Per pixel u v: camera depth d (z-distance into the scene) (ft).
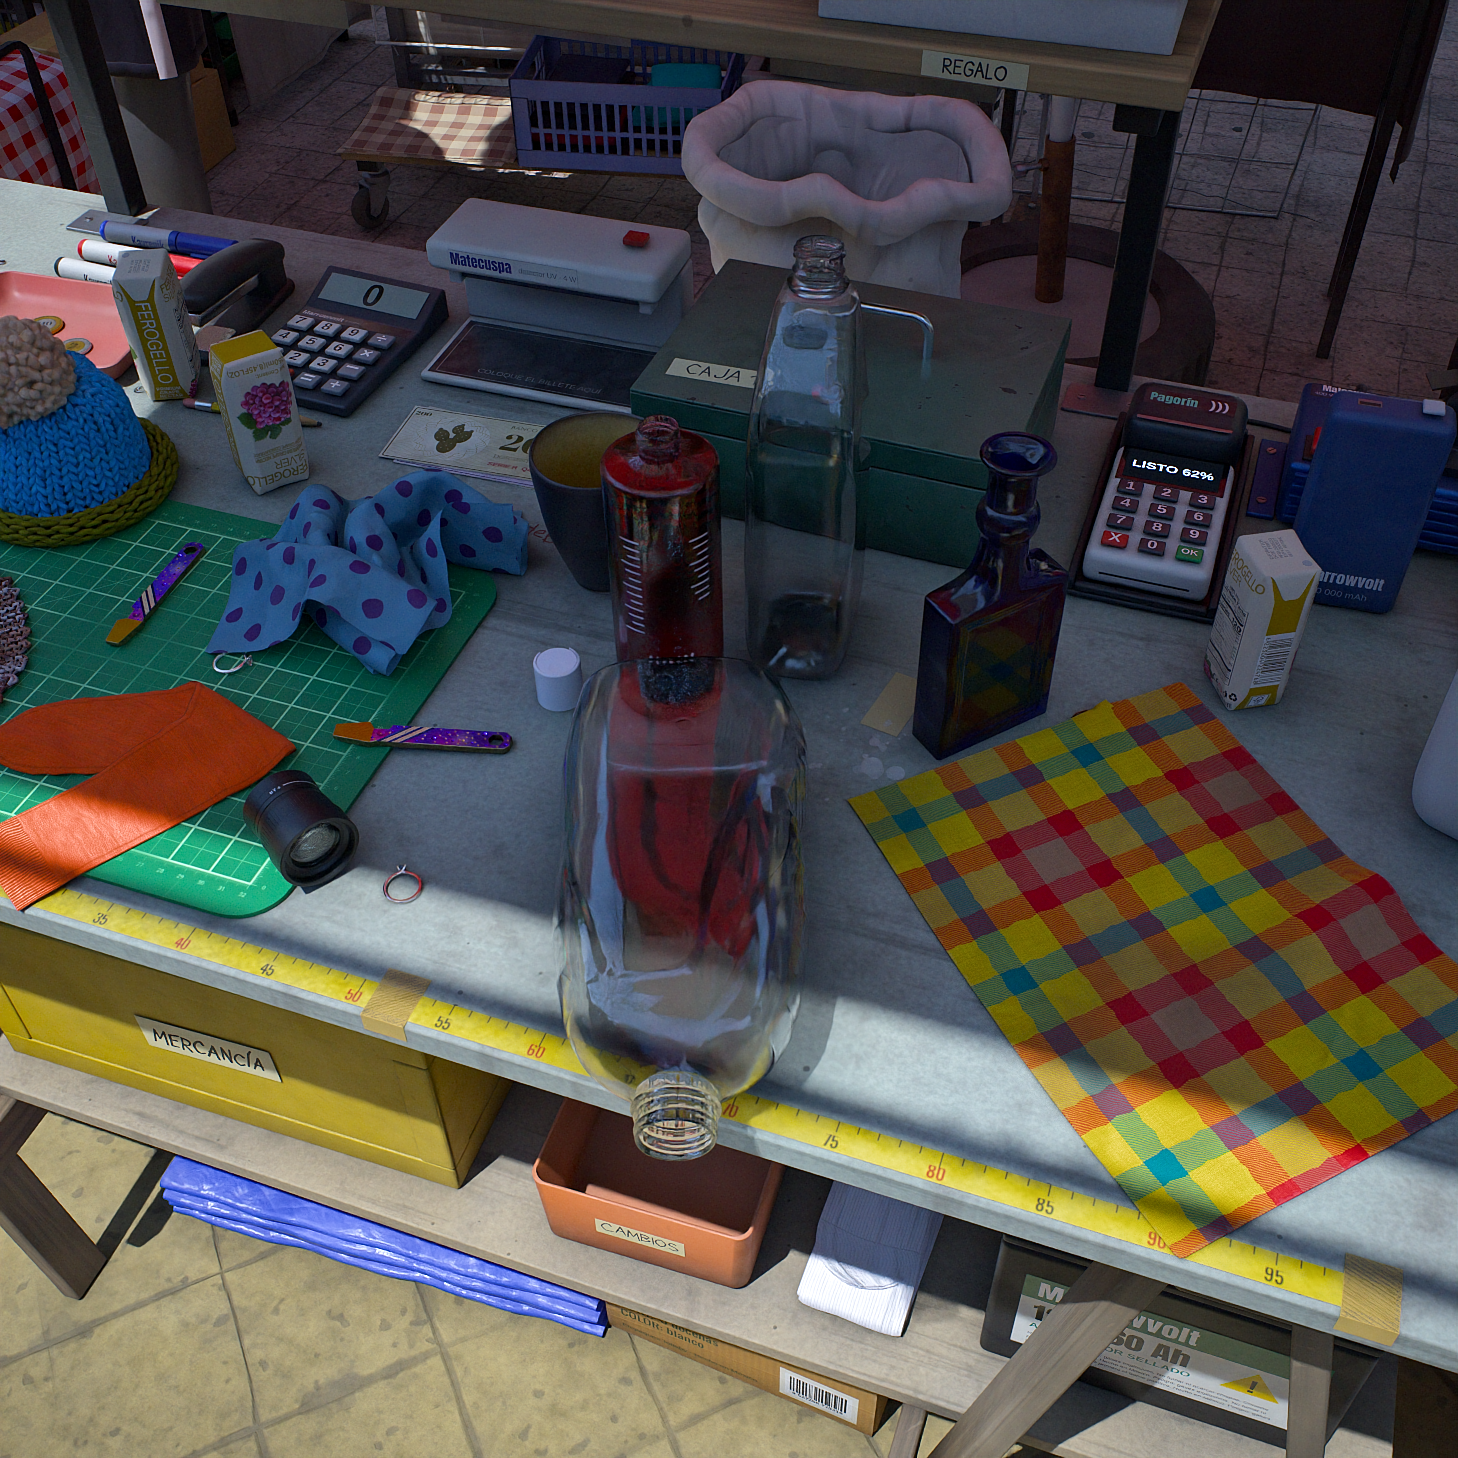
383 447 3.731
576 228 3.805
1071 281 8.210
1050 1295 3.538
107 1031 4.196
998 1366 3.811
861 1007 2.600
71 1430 4.596
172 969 2.720
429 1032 2.575
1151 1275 2.322
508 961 2.674
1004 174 6.290
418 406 3.836
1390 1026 2.556
